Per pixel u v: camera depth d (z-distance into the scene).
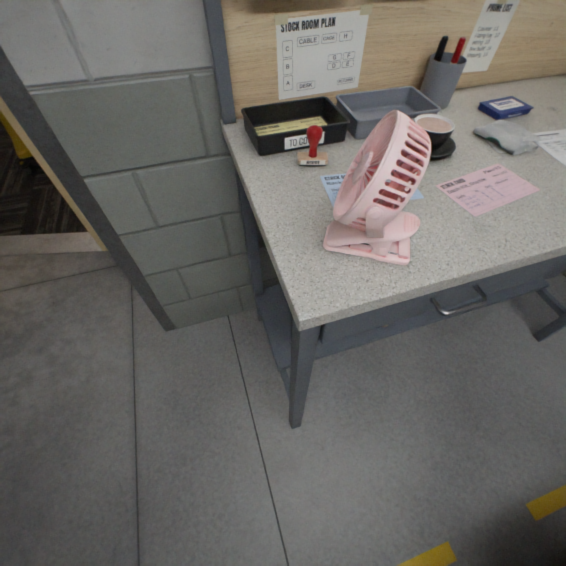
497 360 1.351
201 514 1.016
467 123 0.734
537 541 0.983
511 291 1.302
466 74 0.823
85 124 0.674
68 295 1.530
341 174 0.602
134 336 1.401
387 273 0.455
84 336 1.397
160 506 1.027
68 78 0.604
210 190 0.904
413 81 0.792
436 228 0.514
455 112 0.767
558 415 1.216
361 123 0.651
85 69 0.601
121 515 1.012
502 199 0.562
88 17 0.546
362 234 0.455
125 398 1.236
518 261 0.482
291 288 0.437
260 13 0.587
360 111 0.755
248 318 1.464
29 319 1.447
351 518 1.014
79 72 0.602
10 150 2.308
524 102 0.769
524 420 1.203
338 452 1.130
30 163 2.078
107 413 1.201
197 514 1.016
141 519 1.006
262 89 0.694
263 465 1.102
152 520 1.005
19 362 1.320
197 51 0.634
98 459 1.107
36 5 0.512
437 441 1.155
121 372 1.300
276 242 0.490
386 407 1.227
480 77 0.843
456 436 1.166
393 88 0.741
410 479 1.082
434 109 0.677
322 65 0.693
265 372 1.308
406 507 1.034
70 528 0.990
